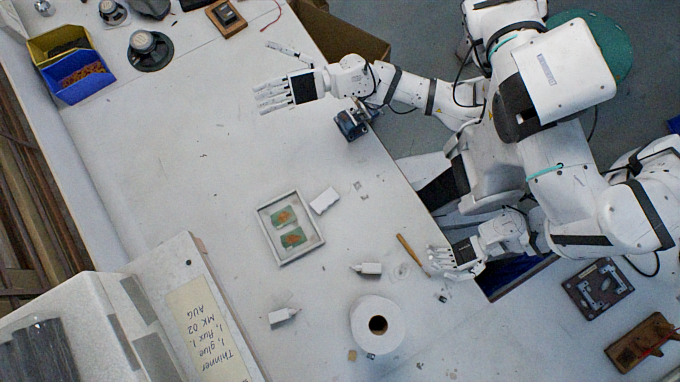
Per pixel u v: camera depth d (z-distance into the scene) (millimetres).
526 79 547
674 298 1111
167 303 541
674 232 571
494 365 1062
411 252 1118
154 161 1199
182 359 523
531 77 544
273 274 1117
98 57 1272
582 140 611
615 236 552
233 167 1196
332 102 1253
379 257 1132
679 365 1067
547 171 612
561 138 607
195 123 1231
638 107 2168
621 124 2142
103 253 1008
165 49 1284
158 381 448
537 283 1117
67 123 1227
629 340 1067
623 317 1097
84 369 414
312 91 929
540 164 621
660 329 1057
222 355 524
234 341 529
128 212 1159
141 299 519
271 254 1131
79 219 993
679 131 2082
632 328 1090
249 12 1334
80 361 416
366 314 873
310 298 1102
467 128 961
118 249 1094
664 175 646
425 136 2115
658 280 1123
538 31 655
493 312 1096
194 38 1307
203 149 1210
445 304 1101
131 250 1131
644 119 2150
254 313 1090
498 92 687
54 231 957
